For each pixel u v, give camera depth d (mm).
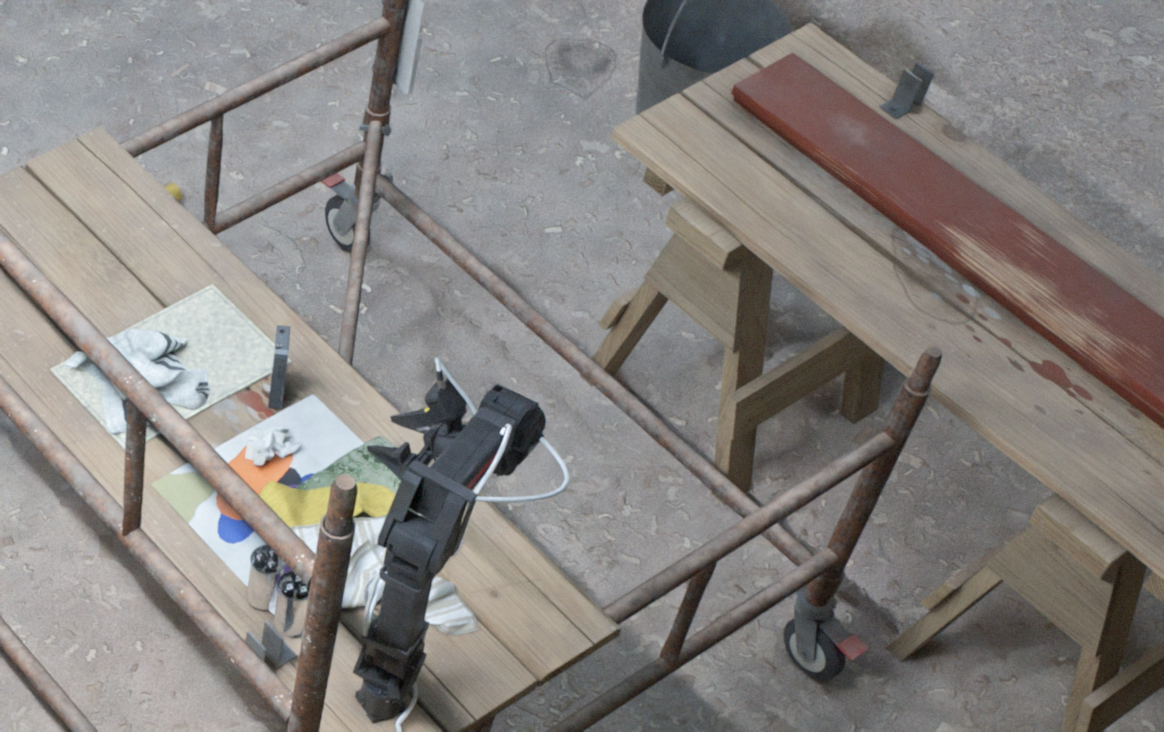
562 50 4893
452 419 2951
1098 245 3660
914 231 3658
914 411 3363
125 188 3706
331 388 3442
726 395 3972
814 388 4057
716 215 3714
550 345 4065
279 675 3120
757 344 3908
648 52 4543
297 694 2747
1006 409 3445
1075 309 3513
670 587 3258
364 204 4054
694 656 3554
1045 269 3565
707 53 4741
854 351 4070
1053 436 3413
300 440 3375
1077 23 4957
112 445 3371
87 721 3552
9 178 3719
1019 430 3420
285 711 2824
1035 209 3710
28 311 3537
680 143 3804
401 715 3080
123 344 3449
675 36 4715
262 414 3408
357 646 3150
